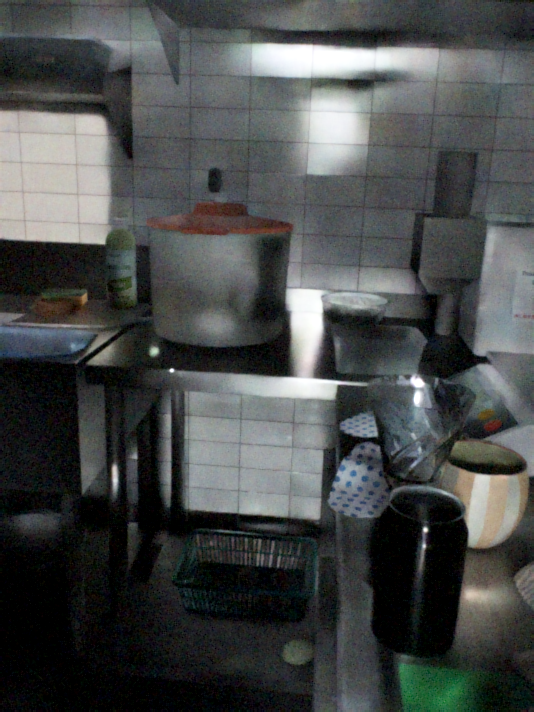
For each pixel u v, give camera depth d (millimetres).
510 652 501
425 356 1326
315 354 1307
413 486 508
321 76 1572
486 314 1263
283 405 1808
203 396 1824
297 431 1825
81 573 1347
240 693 1545
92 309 1632
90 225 1724
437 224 1246
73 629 1370
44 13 1593
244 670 1374
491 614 544
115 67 1611
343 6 1311
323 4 1302
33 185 1710
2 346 1251
